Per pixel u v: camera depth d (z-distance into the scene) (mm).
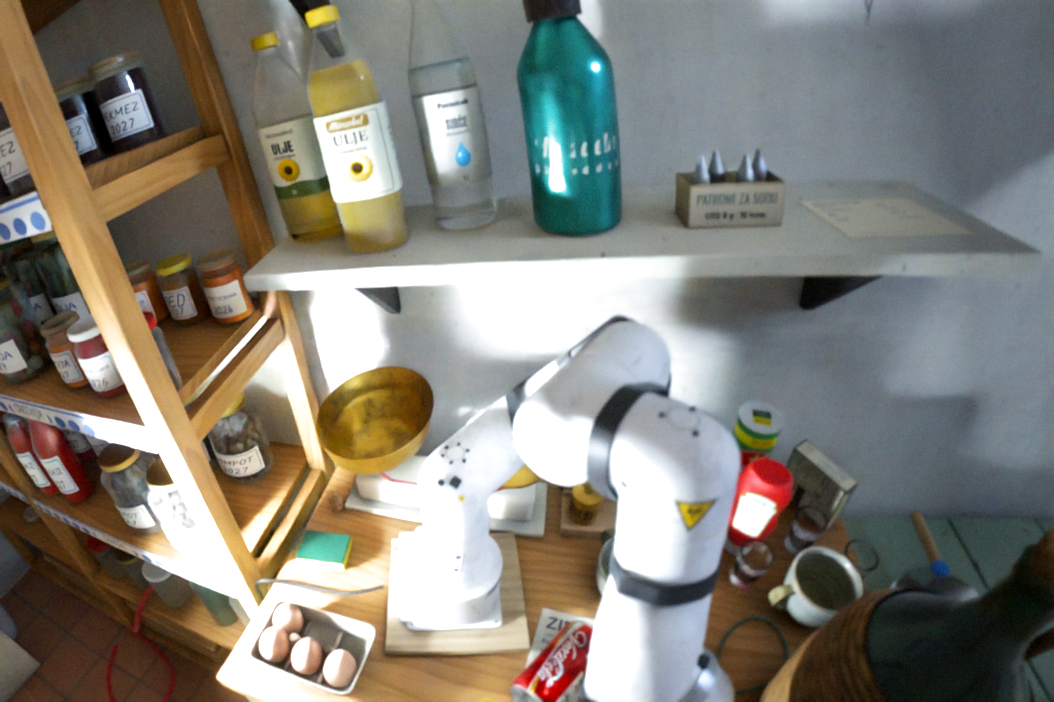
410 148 604
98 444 1118
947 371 235
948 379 236
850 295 318
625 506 237
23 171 535
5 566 1848
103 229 498
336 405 795
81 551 1262
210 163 660
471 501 439
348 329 820
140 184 552
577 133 354
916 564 248
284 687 542
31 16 698
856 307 316
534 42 353
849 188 265
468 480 438
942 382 243
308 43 598
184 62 649
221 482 992
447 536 472
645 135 423
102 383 685
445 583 515
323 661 544
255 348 750
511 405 462
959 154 167
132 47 744
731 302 435
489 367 702
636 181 454
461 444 465
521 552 589
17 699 1342
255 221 738
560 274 384
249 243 764
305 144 555
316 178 573
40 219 495
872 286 293
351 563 692
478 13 464
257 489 940
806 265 236
